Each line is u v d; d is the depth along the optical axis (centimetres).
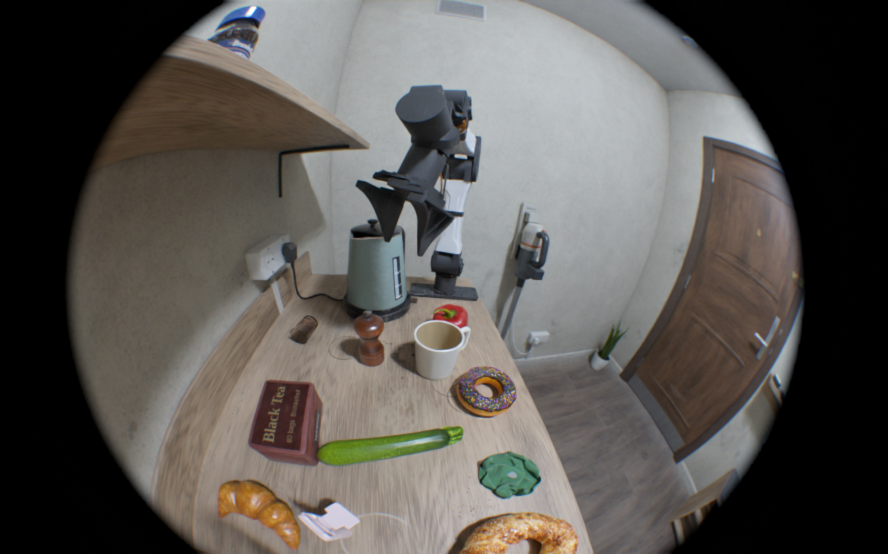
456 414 32.9
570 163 88.4
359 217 94.3
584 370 149.6
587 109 71.9
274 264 43.0
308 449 20.0
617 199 99.1
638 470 61.6
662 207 101.8
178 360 16.8
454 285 66.1
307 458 19.2
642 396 110.7
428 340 43.2
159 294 14.3
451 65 61.6
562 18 35.4
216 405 22.1
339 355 42.1
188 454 10.7
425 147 25.9
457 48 56.1
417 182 24.7
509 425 30.9
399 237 50.0
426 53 57.2
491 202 97.0
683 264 88.6
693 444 44.9
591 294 132.2
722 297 56.3
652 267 118.4
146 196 9.2
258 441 17.5
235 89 6.5
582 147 83.7
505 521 14.1
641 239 114.4
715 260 61.6
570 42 47.4
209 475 11.5
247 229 35.9
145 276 11.6
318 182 71.5
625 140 79.6
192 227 20.2
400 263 52.3
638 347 126.9
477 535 12.8
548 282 122.8
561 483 20.0
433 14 42.3
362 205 91.8
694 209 73.1
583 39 43.6
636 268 126.6
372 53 54.3
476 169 48.1
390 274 50.5
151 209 10.8
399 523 15.6
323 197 79.5
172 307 16.9
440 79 65.5
